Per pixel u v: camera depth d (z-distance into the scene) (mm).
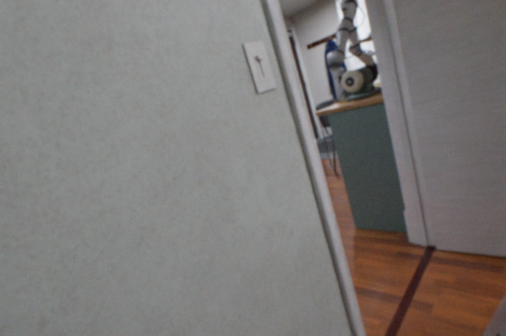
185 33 559
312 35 5013
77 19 430
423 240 1679
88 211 428
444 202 1498
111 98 458
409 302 1343
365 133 1804
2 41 369
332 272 885
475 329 1133
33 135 386
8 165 367
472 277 1372
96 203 437
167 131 524
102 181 444
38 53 395
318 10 4786
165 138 521
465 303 1253
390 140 1719
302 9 4894
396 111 1512
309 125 816
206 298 565
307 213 808
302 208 793
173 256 521
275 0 739
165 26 530
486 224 1416
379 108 1691
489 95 1228
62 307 400
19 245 371
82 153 426
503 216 1360
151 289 490
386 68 1477
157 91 514
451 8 1201
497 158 1291
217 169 599
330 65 2006
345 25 1987
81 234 421
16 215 371
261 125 696
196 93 571
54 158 402
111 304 444
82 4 435
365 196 1970
